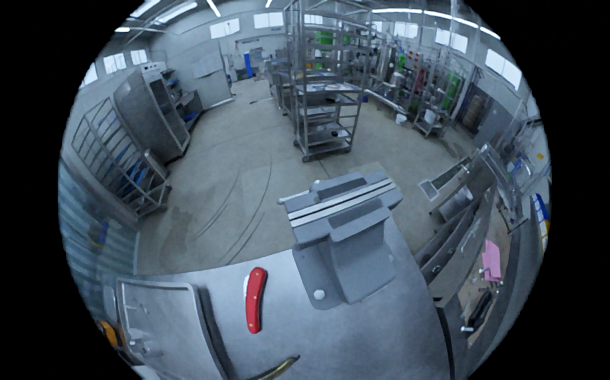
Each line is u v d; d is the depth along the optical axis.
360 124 2.228
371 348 0.116
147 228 1.098
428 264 0.449
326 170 1.565
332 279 0.182
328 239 0.136
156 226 1.133
